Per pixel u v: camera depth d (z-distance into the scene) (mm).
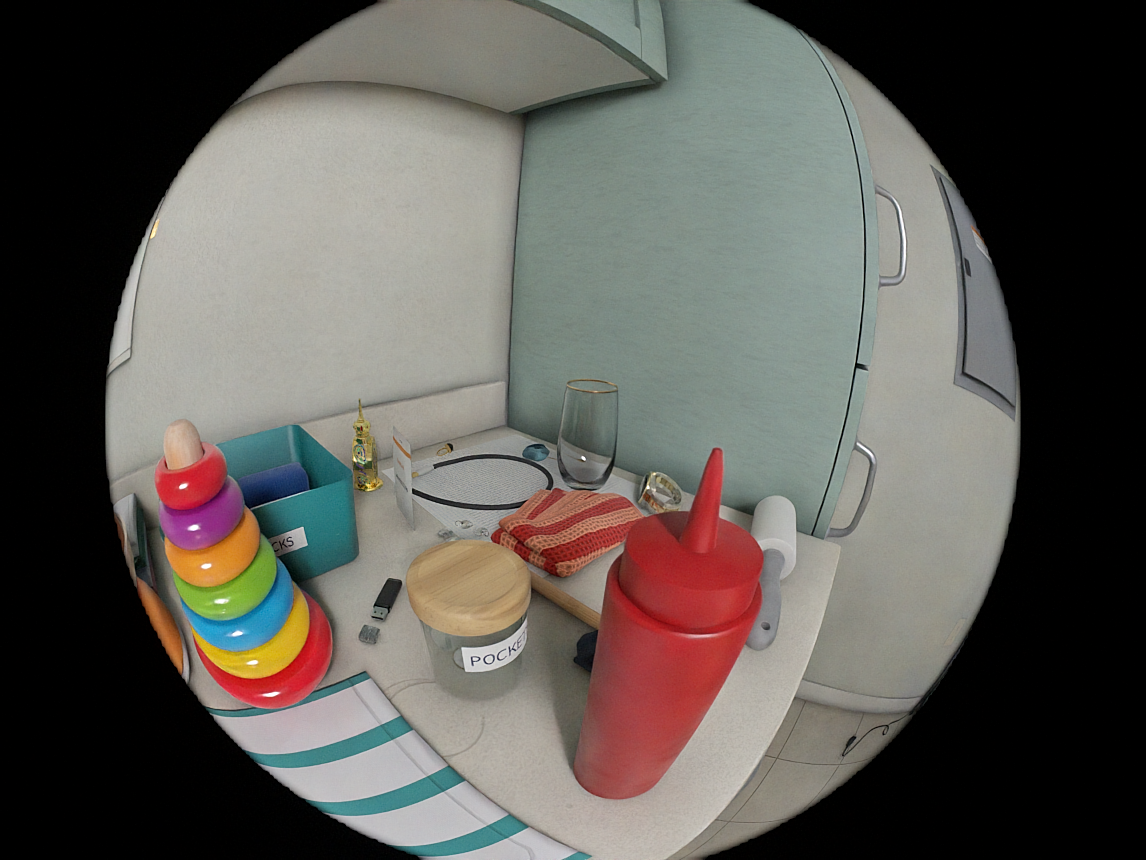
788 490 463
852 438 400
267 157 317
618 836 122
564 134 555
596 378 622
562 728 212
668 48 395
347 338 505
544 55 362
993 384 482
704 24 332
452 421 664
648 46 355
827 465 424
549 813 144
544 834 125
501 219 648
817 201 360
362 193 452
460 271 619
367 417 542
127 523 172
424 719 205
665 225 496
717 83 379
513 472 574
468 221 600
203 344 340
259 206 343
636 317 557
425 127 480
